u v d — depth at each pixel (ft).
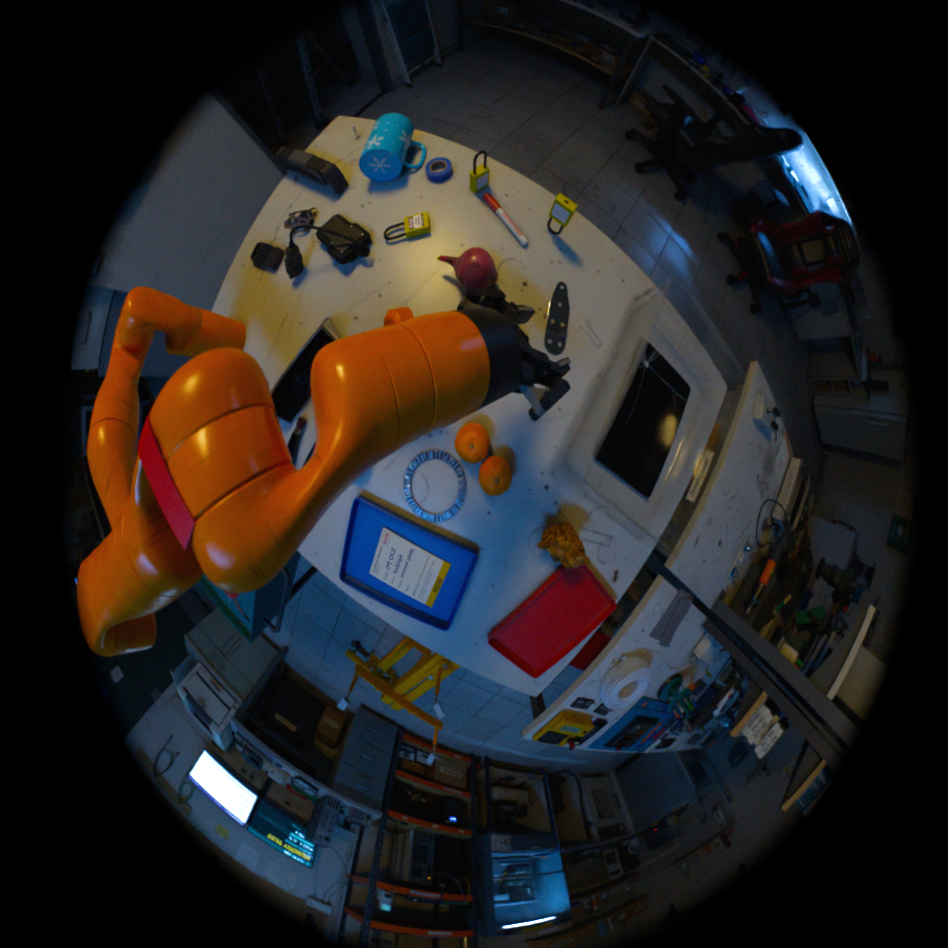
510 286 1.388
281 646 4.712
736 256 3.618
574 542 1.394
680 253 3.668
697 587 1.905
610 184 3.393
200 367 0.190
